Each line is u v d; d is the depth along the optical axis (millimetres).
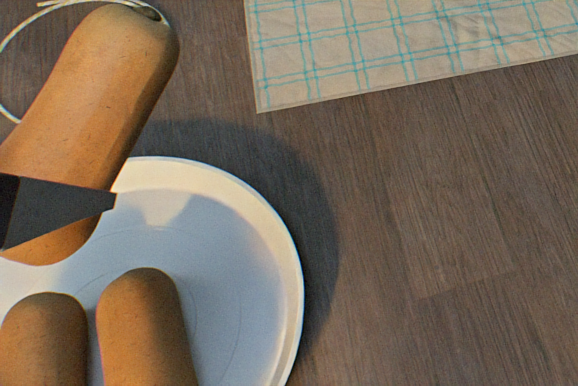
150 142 586
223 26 655
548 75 655
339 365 503
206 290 520
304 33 657
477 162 600
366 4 681
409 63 648
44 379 434
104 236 535
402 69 644
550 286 547
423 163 595
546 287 546
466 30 674
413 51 656
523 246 563
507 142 613
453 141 609
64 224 309
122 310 462
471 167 597
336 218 563
